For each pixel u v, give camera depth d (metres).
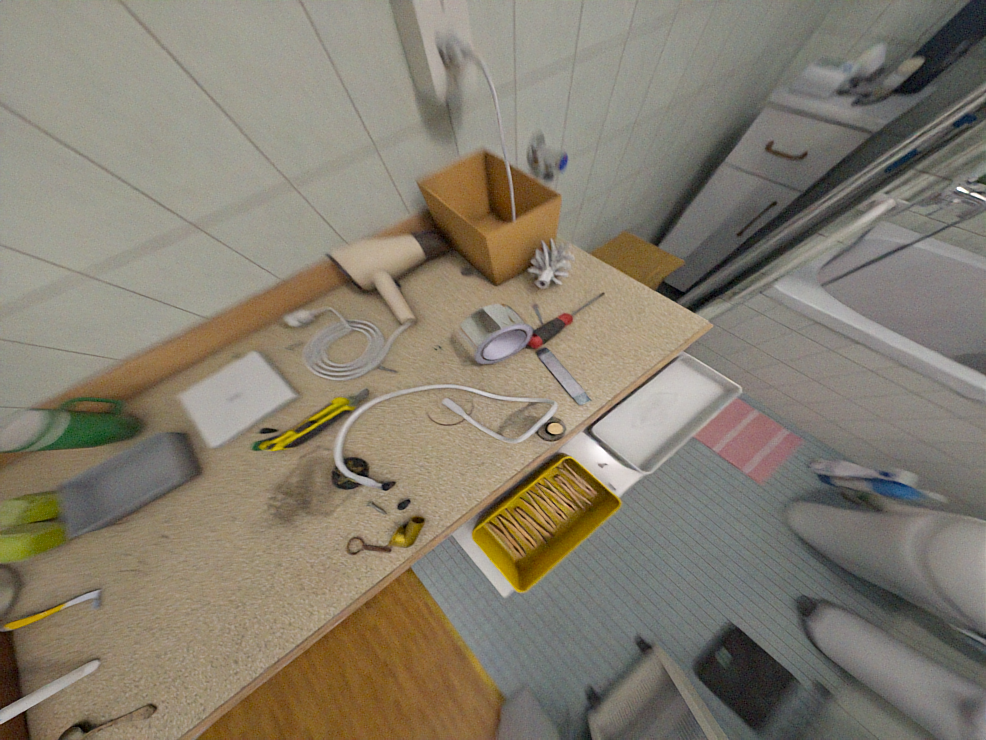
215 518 0.295
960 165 0.415
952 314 0.851
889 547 0.660
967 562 0.547
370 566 0.267
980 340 0.850
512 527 0.303
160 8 0.175
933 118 0.601
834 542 0.814
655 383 0.372
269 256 0.335
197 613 0.261
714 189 0.896
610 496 0.304
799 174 0.733
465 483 0.293
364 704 0.860
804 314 0.758
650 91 0.503
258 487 0.305
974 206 0.572
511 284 0.402
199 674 0.242
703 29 0.460
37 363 0.283
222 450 0.326
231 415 0.331
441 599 0.957
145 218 0.246
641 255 0.814
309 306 0.410
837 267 0.930
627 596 0.927
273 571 0.271
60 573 0.283
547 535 0.307
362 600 0.256
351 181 0.323
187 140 0.225
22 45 0.160
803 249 0.630
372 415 0.332
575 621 0.909
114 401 0.322
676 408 0.356
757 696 0.795
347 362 0.365
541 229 0.337
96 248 0.243
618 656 0.867
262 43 0.209
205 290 0.323
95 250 0.244
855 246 0.841
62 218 0.219
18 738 0.228
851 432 0.953
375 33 0.240
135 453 0.320
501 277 0.386
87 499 0.304
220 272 0.317
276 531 0.286
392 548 0.272
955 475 0.812
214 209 0.270
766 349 0.935
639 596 0.925
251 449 0.324
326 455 0.315
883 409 0.811
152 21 0.177
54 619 0.266
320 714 0.857
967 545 0.563
